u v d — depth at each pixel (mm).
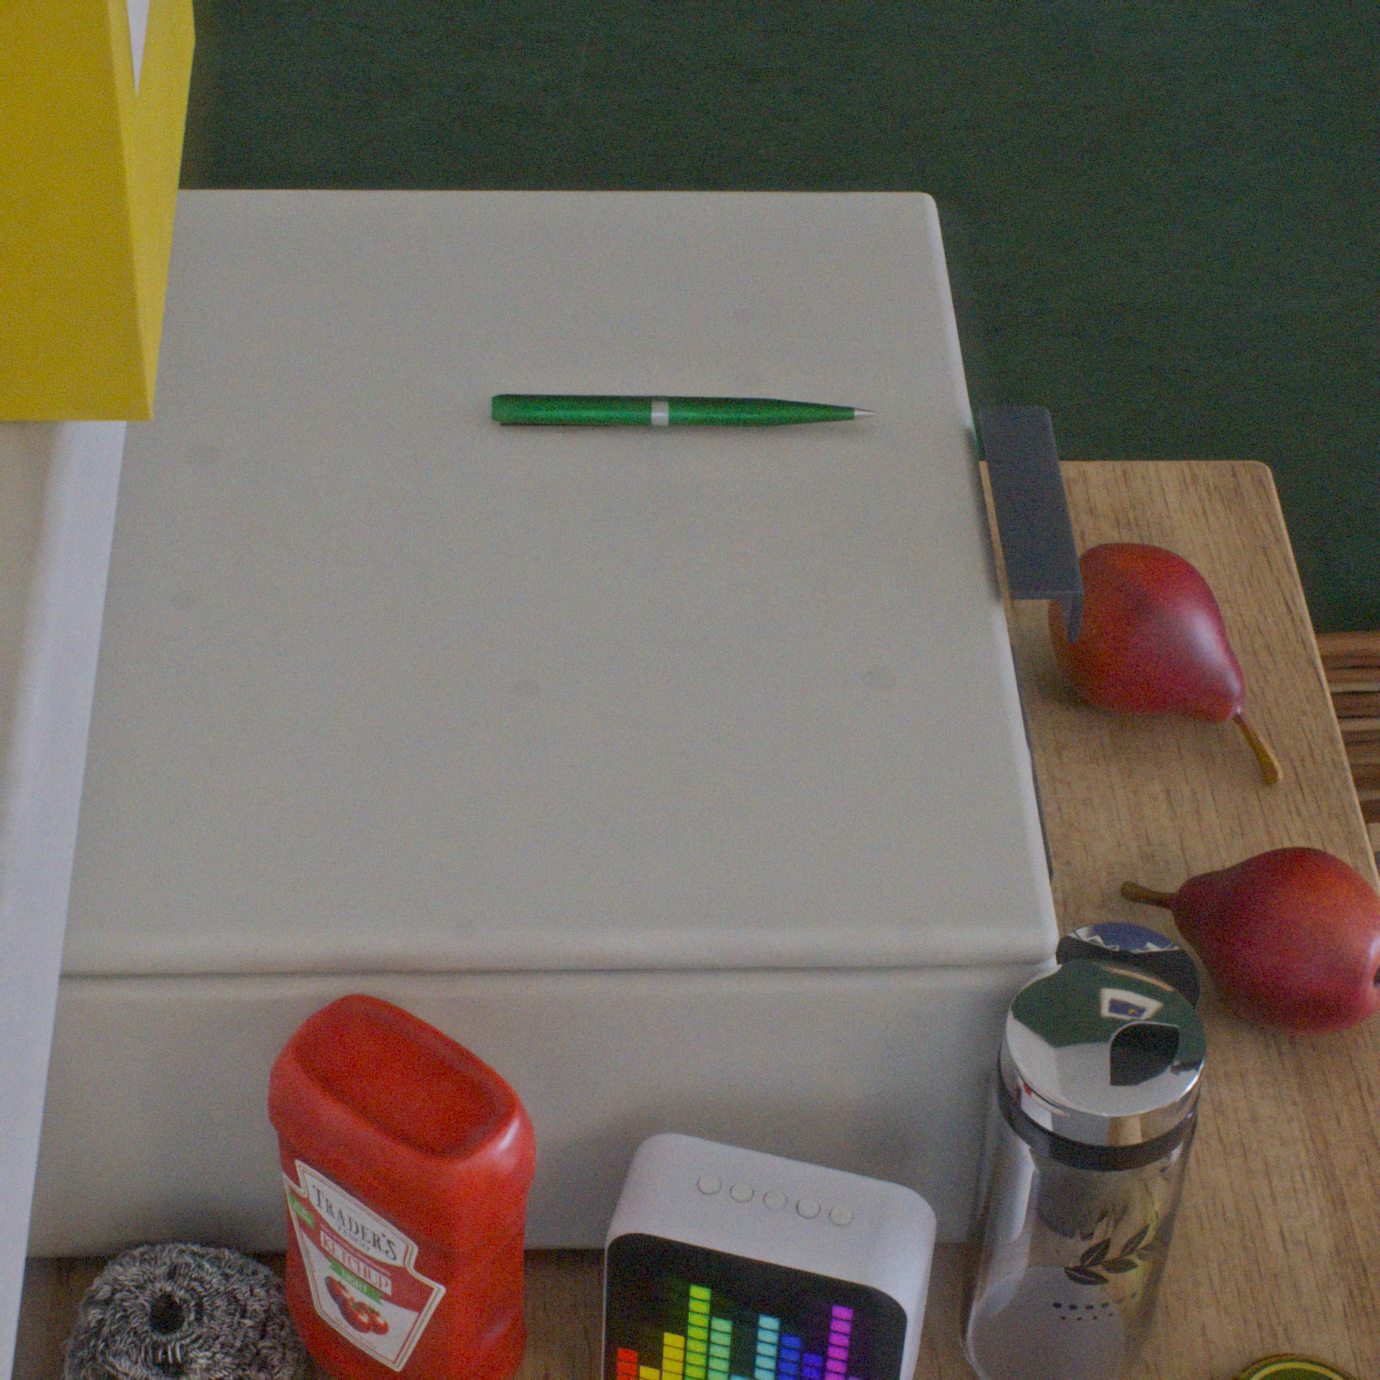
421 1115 966
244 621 1114
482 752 1074
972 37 1874
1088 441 2084
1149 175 1945
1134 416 2072
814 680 1104
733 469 1181
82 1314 1063
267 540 1144
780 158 1925
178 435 1183
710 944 1021
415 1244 978
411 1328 1010
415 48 1862
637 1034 1046
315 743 1074
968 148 1926
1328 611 2195
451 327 1234
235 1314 1059
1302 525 2142
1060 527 1151
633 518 1160
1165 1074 991
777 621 1124
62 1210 1094
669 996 1034
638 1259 1030
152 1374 1041
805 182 1937
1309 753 1324
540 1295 1122
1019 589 1127
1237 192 1957
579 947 1018
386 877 1033
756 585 1137
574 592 1131
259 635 1110
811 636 1119
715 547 1150
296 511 1156
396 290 1249
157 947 1011
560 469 1178
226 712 1083
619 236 1279
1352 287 2010
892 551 1152
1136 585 1292
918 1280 1020
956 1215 1119
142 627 1110
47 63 389
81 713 432
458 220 1283
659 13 1853
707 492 1171
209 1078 1051
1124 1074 990
